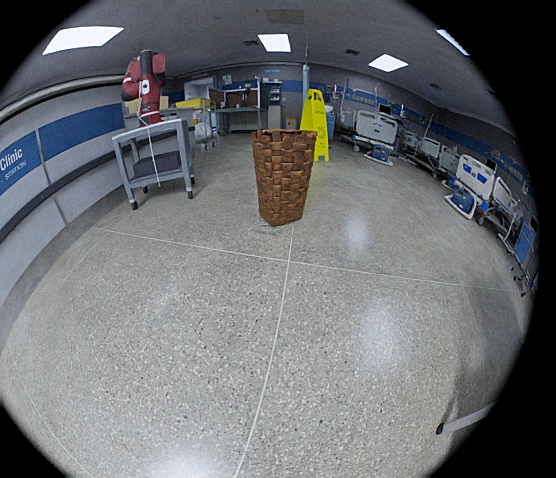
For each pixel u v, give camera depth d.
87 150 0.820
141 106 0.812
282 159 0.659
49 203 0.635
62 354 0.356
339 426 0.268
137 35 1.075
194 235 0.899
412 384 0.290
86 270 0.708
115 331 0.488
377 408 0.277
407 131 3.351
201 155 2.406
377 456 0.145
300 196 0.839
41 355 0.304
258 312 0.571
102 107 0.776
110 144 1.003
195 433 0.278
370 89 3.162
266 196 0.824
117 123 0.984
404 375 0.325
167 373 0.407
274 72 3.728
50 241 0.699
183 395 0.361
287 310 0.572
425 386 0.260
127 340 0.470
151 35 1.258
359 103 3.623
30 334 0.346
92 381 0.326
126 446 0.192
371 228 0.920
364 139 2.684
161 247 0.834
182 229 0.944
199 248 0.821
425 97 2.310
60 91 0.352
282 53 2.948
